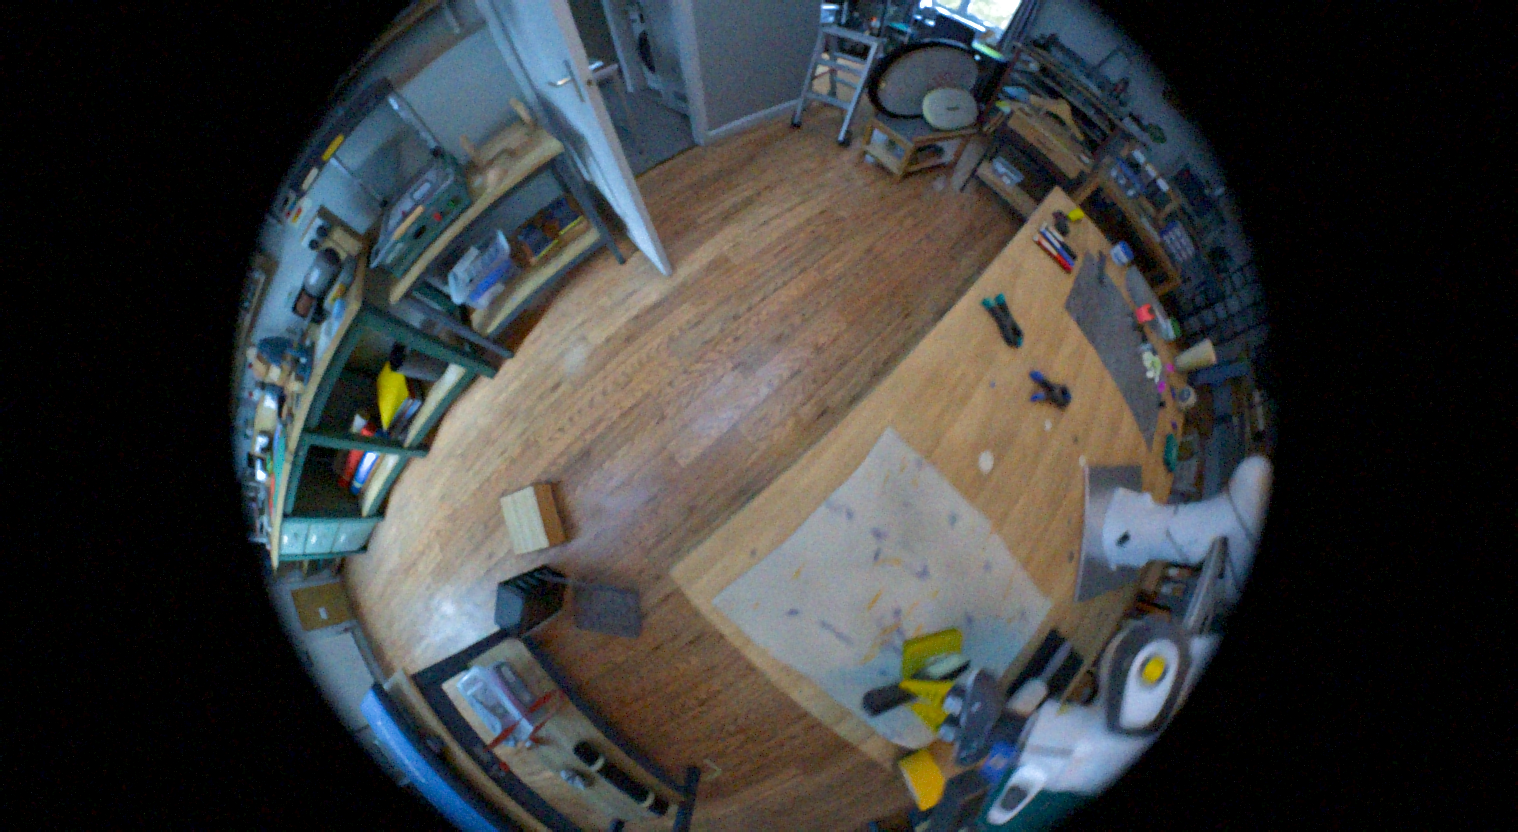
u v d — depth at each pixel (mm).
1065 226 528
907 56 936
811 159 1708
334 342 479
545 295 1476
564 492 1227
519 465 1254
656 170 1700
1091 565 346
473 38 384
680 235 1545
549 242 1161
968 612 355
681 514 1209
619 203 1167
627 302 1447
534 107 862
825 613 366
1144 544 259
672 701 995
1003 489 400
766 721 970
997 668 322
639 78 1961
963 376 445
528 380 1356
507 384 1353
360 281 538
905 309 1425
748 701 1000
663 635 1080
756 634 359
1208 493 713
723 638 1080
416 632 970
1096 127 1113
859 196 1619
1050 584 354
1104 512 369
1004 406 432
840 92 2002
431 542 1136
